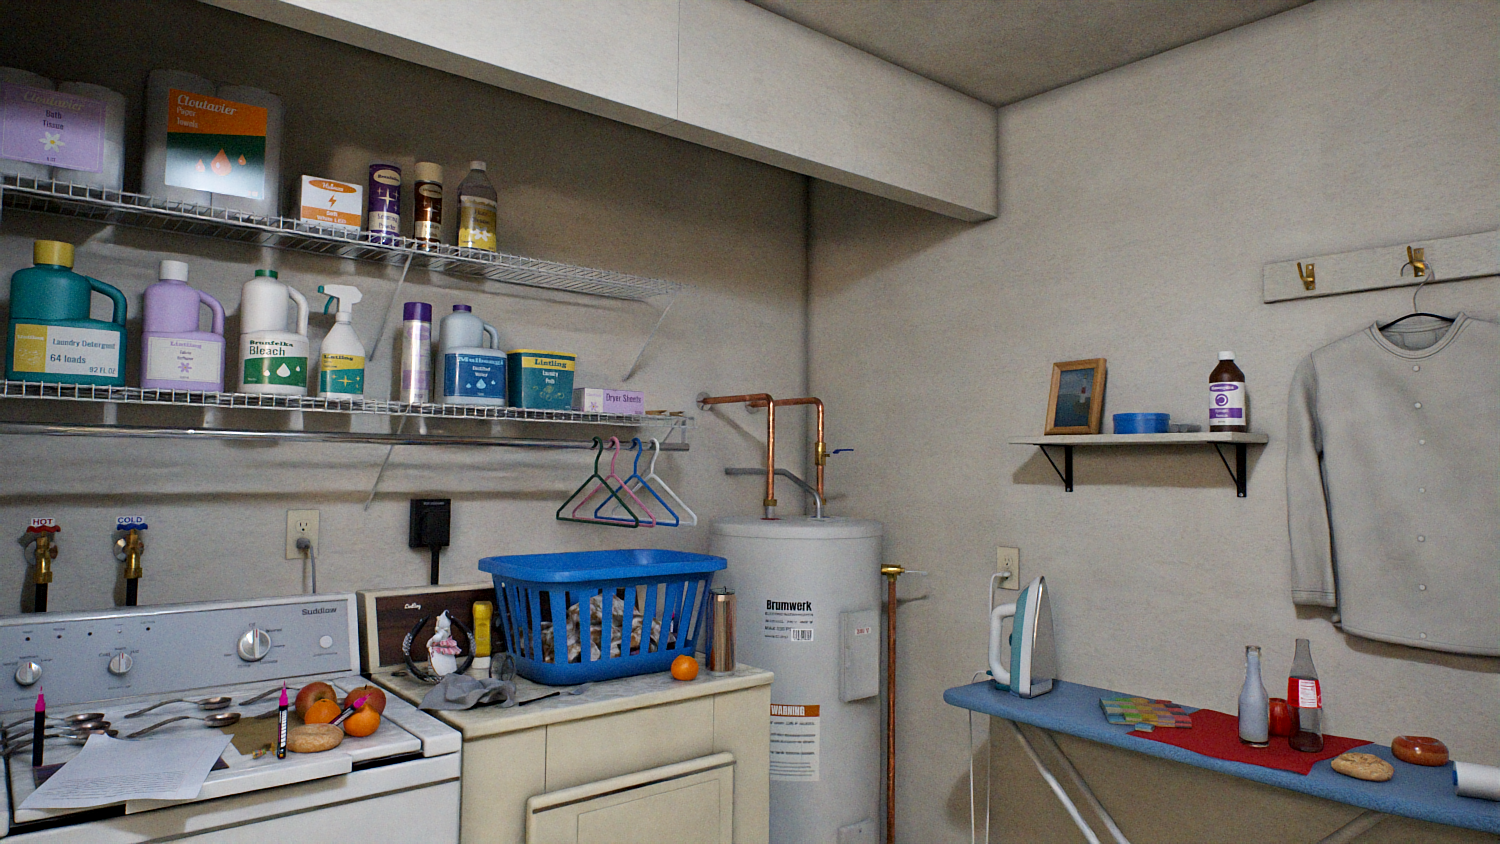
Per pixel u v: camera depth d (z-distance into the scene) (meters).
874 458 3.013
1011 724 2.231
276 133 2.013
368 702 1.630
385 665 2.077
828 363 3.197
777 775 2.486
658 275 2.889
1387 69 1.950
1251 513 2.118
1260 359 2.119
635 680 2.024
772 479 2.707
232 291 2.131
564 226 2.685
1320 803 1.983
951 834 2.713
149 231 2.031
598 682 2.000
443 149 2.463
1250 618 2.109
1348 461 1.927
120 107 1.802
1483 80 1.822
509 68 1.723
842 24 2.206
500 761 1.711
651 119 1.964
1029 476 2.569
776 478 3.170
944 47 2.319
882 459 2.987
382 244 2.060
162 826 1.329
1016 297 2.628
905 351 2.934
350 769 1.472
